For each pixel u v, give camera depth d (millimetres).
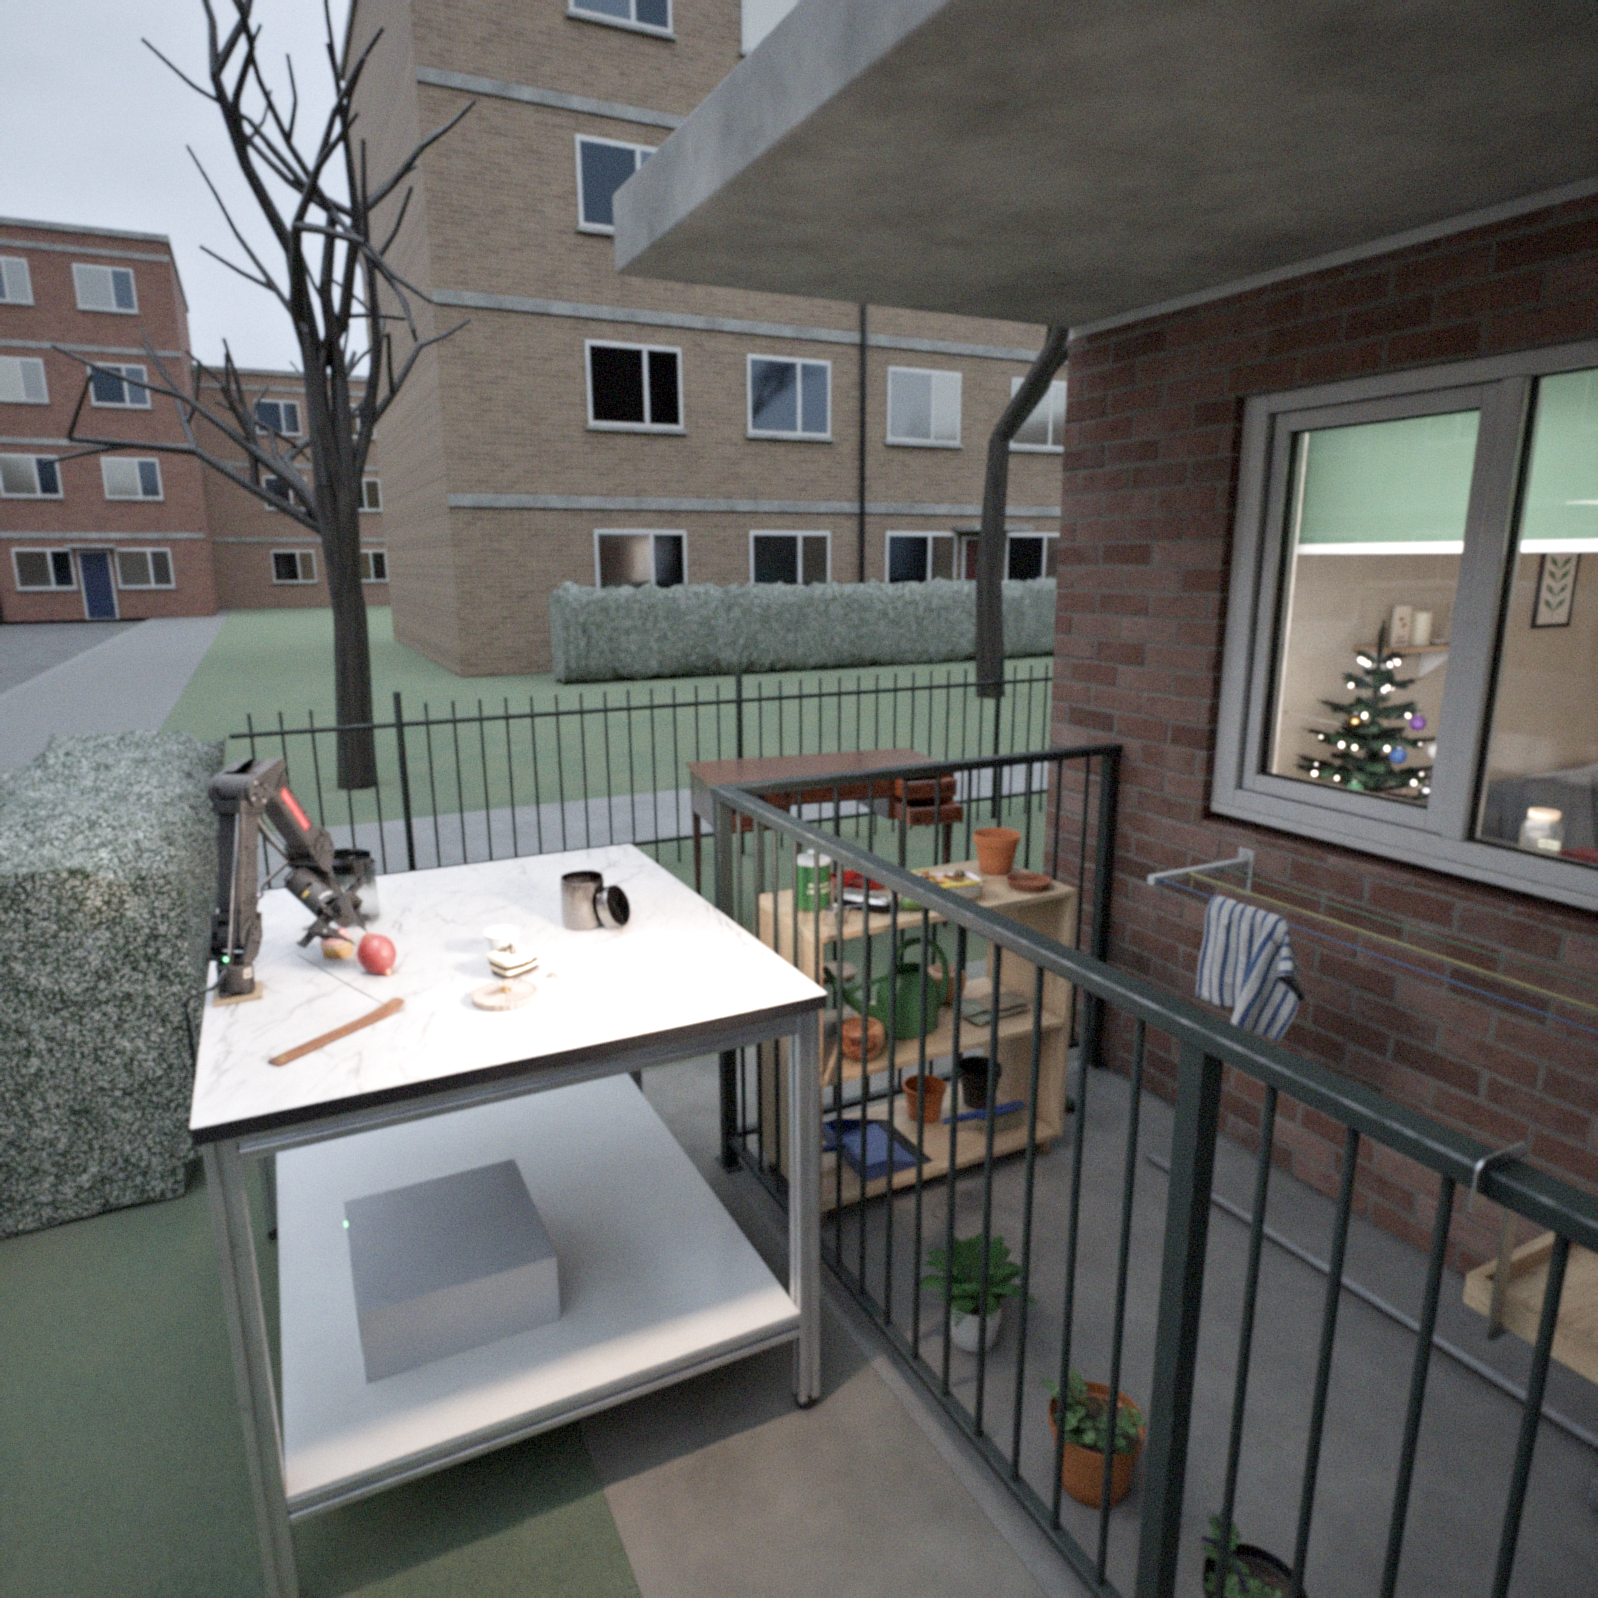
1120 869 3365
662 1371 1925
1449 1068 2455
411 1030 1772
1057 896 2796
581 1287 2118
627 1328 2004
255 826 1914
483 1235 2056
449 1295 1911
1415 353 2354
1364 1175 2686
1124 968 3400
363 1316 1846
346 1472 1690
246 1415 1593
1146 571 3136
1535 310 2128
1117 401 3168
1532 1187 972
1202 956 2636
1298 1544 1274
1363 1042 2649
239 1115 1503
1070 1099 3239
